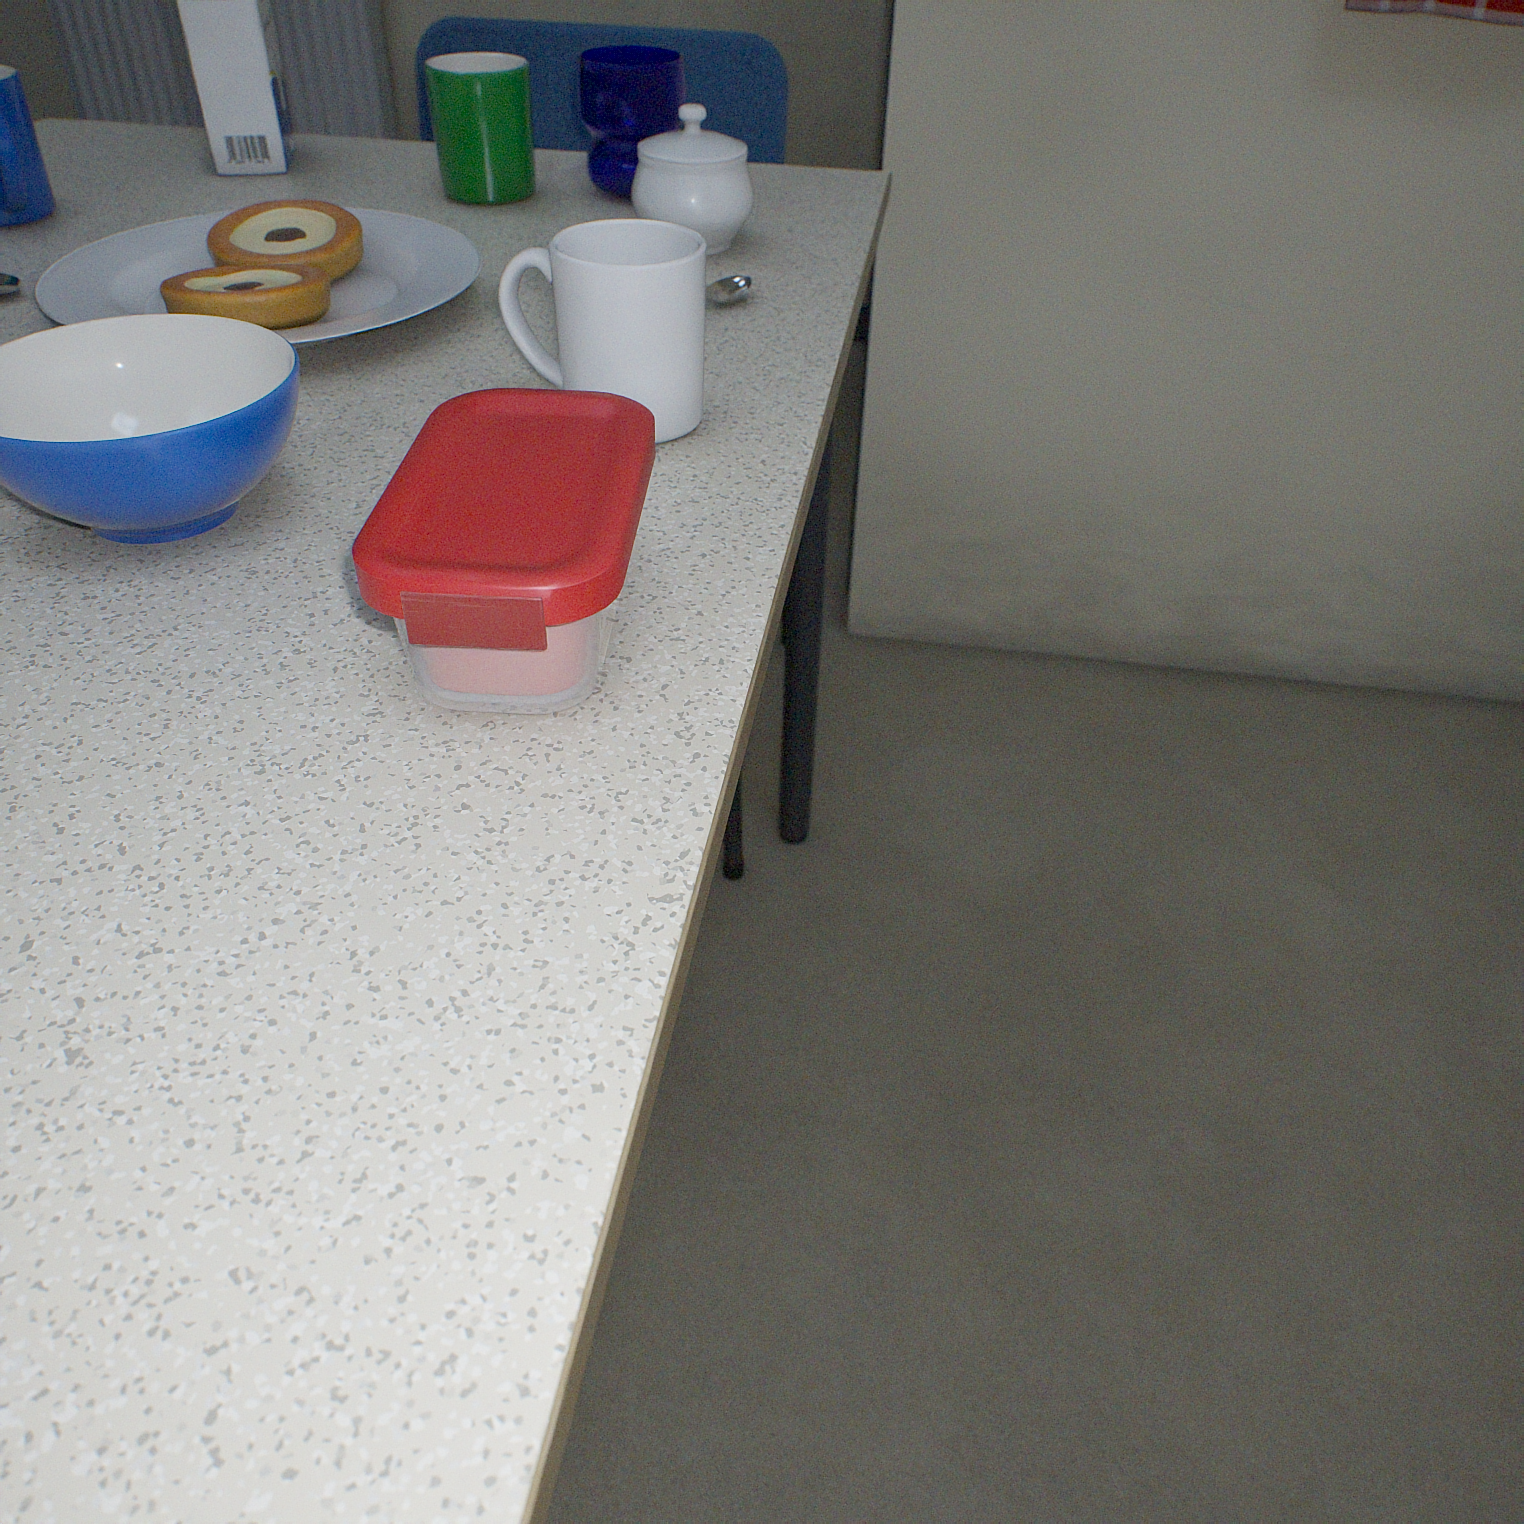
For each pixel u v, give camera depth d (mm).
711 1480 985
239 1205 330
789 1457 999
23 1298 310
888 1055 1306
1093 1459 1003
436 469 516
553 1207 332
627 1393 1035
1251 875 1526
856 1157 1212
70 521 608
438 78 967
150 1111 352
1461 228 1459
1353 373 1575
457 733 487
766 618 556
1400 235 1473
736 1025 1332
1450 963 1422
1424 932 1459
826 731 1728
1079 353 1611
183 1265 317
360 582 460
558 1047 372
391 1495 277
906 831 1574
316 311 771
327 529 608
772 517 627
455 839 441
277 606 554
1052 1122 1247
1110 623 1840
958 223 1538
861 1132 1233
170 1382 295
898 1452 1004
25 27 2700
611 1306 1092
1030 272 1560
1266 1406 1038
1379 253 1488
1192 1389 1048
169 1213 328
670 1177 1190
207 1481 279
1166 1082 1287
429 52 1403
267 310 746
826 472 1250
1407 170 1431
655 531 613
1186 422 1644
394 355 777
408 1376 297
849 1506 973
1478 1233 1164
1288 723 1765
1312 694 1821
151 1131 347
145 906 413
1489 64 1359
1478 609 1741
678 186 895
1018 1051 1314
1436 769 1693
